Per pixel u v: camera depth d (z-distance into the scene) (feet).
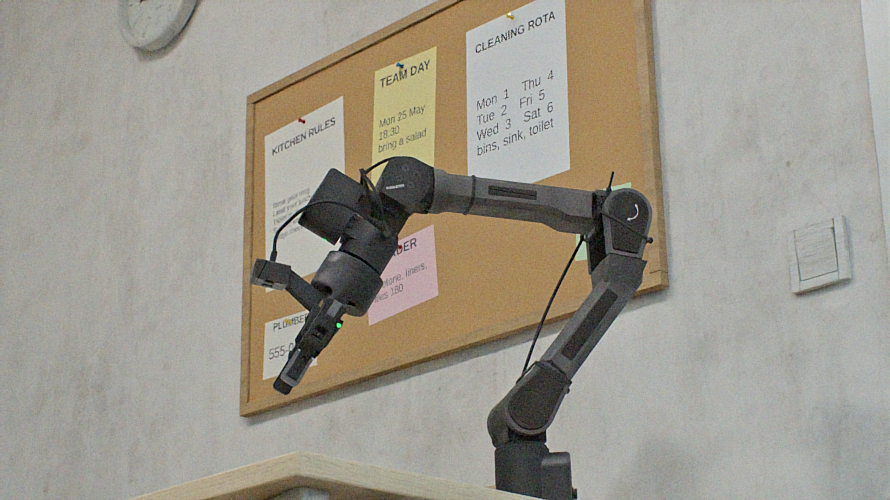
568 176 8.439
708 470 7.494
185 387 10.363
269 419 9.725
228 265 10.340
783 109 7.656
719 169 7.834
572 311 8.189
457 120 9.113
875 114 7.256
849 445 7.028
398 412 8.980
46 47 12.516
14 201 12.334
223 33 10.946
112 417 10.837
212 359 10.237
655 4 8.351
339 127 9.811
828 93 7.504
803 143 7.536
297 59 10.323
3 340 11.995
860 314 7.133
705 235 7.803
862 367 7.068
